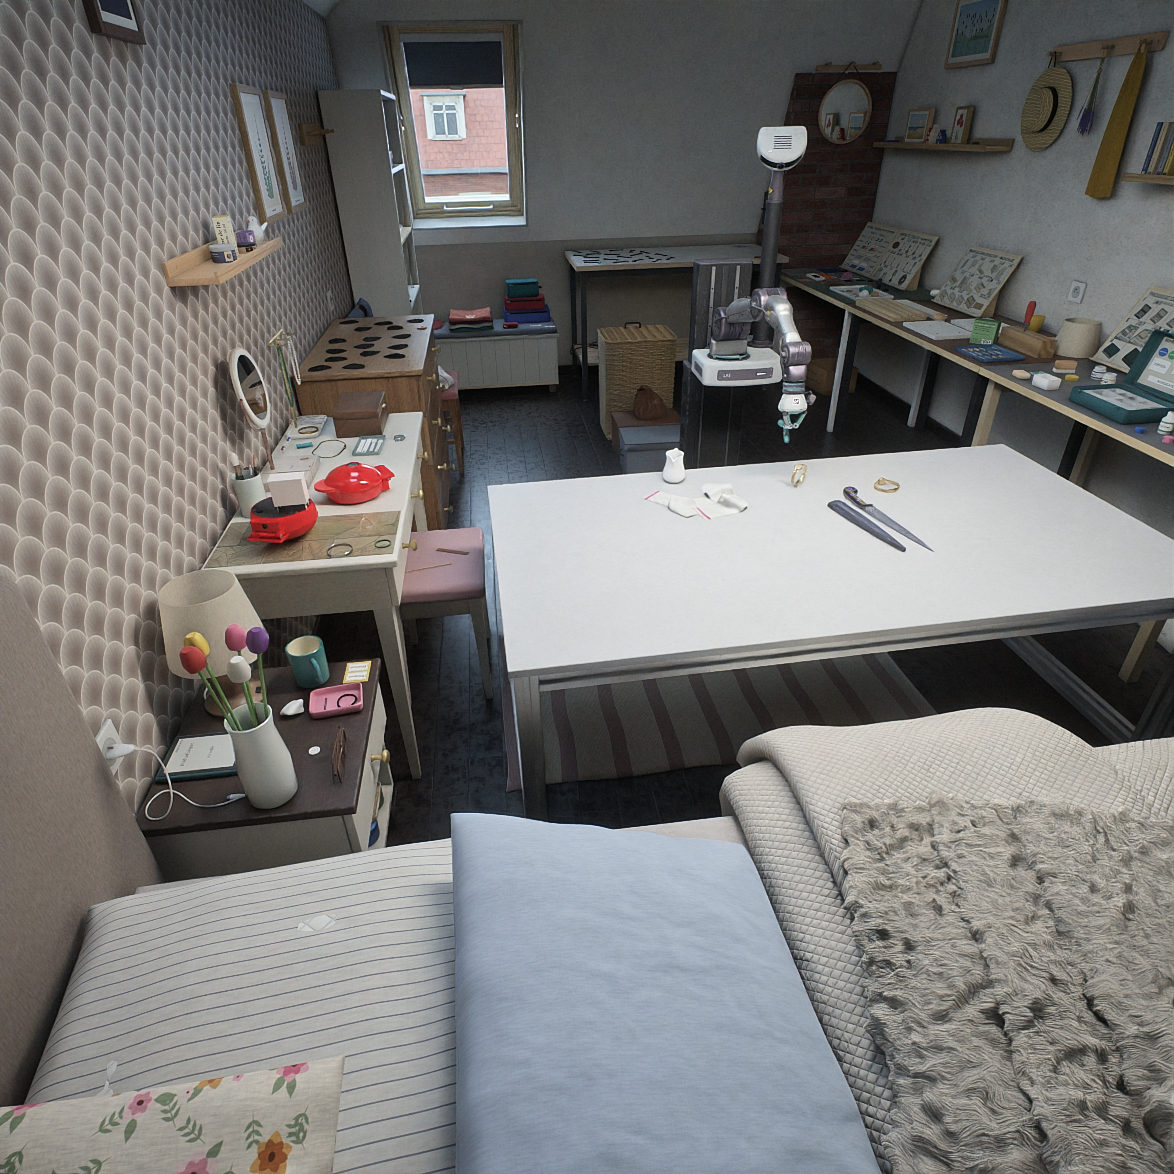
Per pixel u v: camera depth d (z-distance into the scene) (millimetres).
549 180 4863
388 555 1766
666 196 5054
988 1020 851
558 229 5155
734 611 1598
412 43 4262
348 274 4036
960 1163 746
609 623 1568
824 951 1010
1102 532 1869
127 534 1443
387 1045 851
